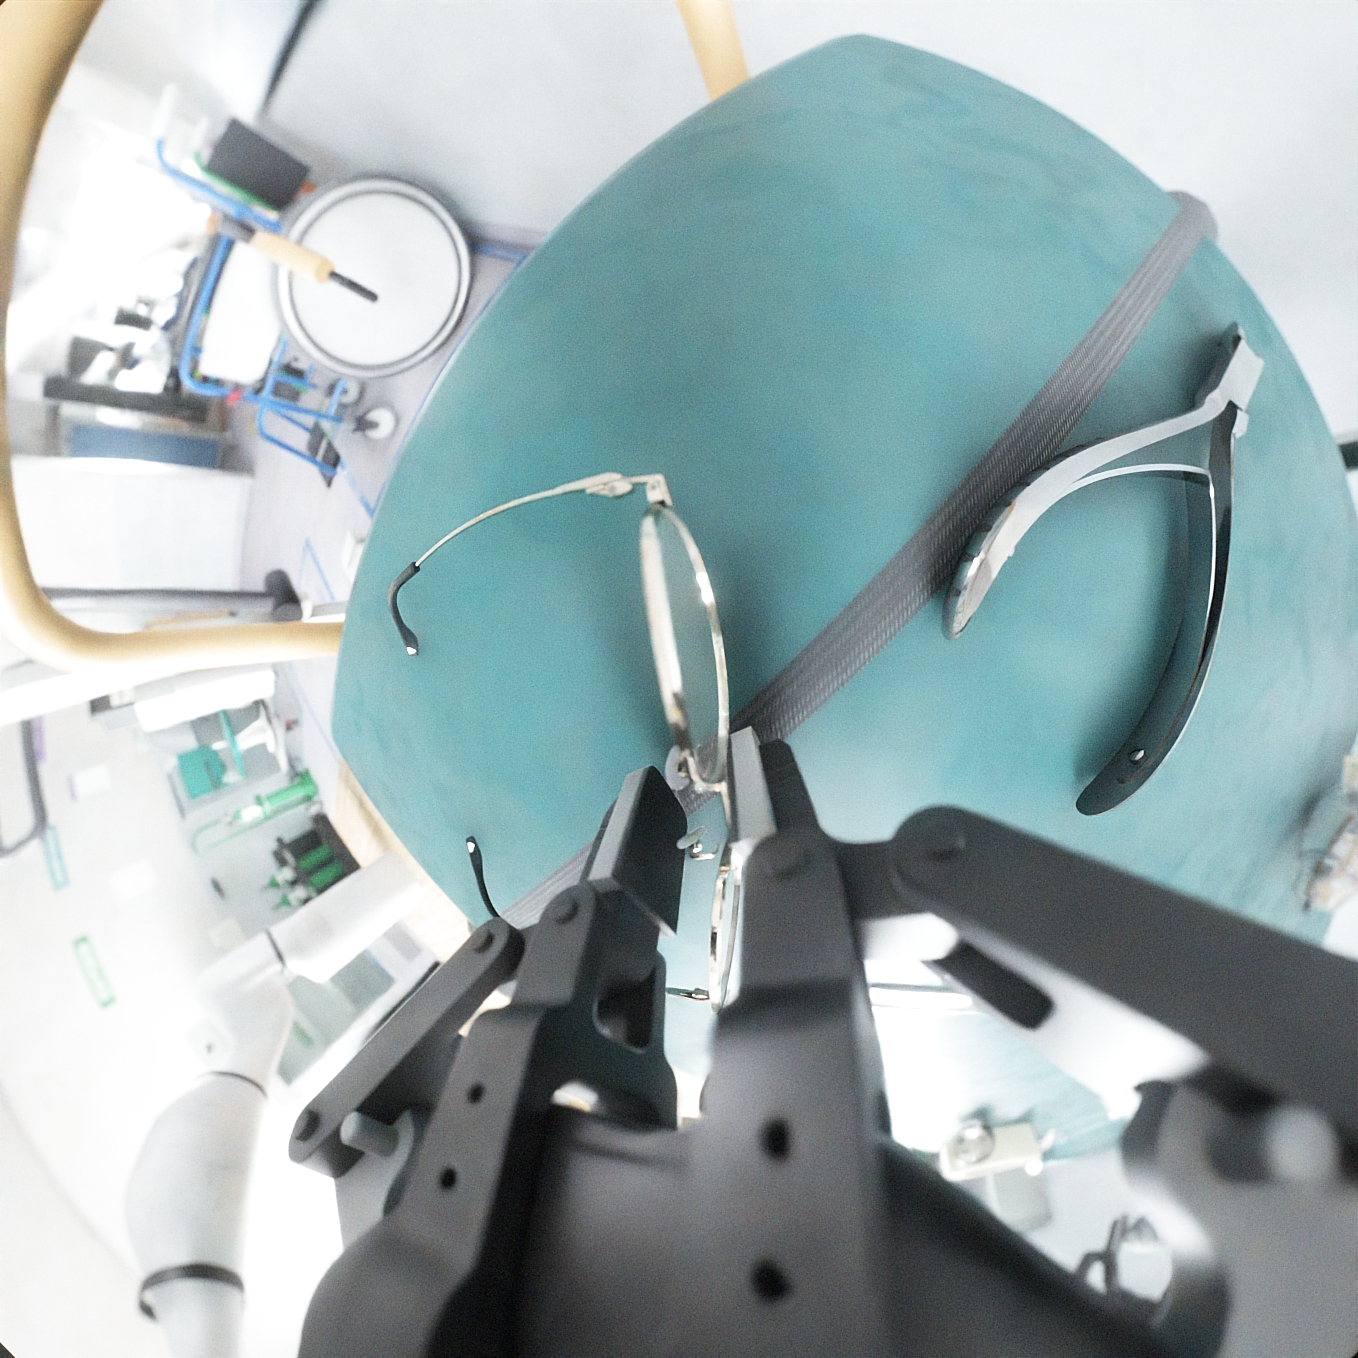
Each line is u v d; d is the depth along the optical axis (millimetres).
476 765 123
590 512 89
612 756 103
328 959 220
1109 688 58
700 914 110
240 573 1669
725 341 68
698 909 110
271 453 1206
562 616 98
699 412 75
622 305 71
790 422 70
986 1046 92
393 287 443
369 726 147
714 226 57
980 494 60
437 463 99
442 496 102
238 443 1494
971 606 57
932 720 76
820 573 77
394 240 339
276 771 1706
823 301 58
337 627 177
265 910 1092
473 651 111
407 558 112
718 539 82
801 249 54
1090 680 60
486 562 101
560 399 83
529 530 95
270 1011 131
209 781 1081
